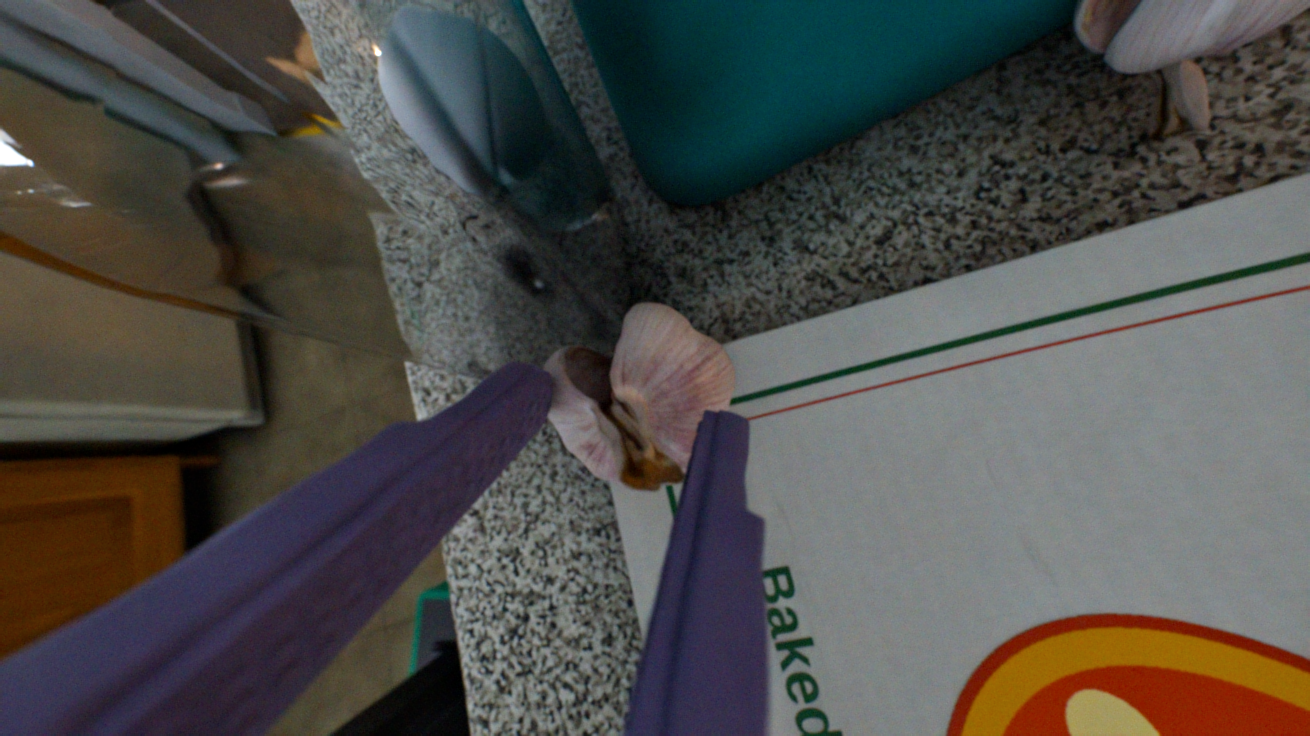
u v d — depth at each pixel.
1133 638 0.142
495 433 0.090
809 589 0.159
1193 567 0.143
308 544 0.058
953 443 0.157
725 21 0.138
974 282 0.164
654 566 0.170
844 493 0.161
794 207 0.226
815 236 0.222
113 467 1.156
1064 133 0.208
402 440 0.078
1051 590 0.147
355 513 0.064
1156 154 0.201
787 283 0.221
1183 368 0.150
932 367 0.162
